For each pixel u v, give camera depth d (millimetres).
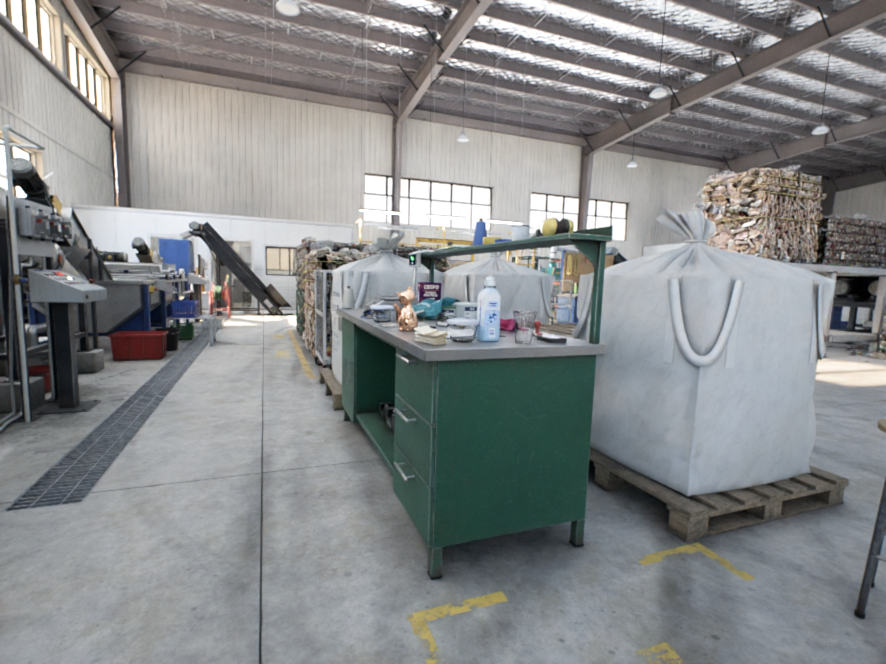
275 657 1293
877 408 4288
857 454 3054
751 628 1459
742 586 1663
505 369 1654
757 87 16730
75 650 1296
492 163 20679
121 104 15007
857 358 7495
